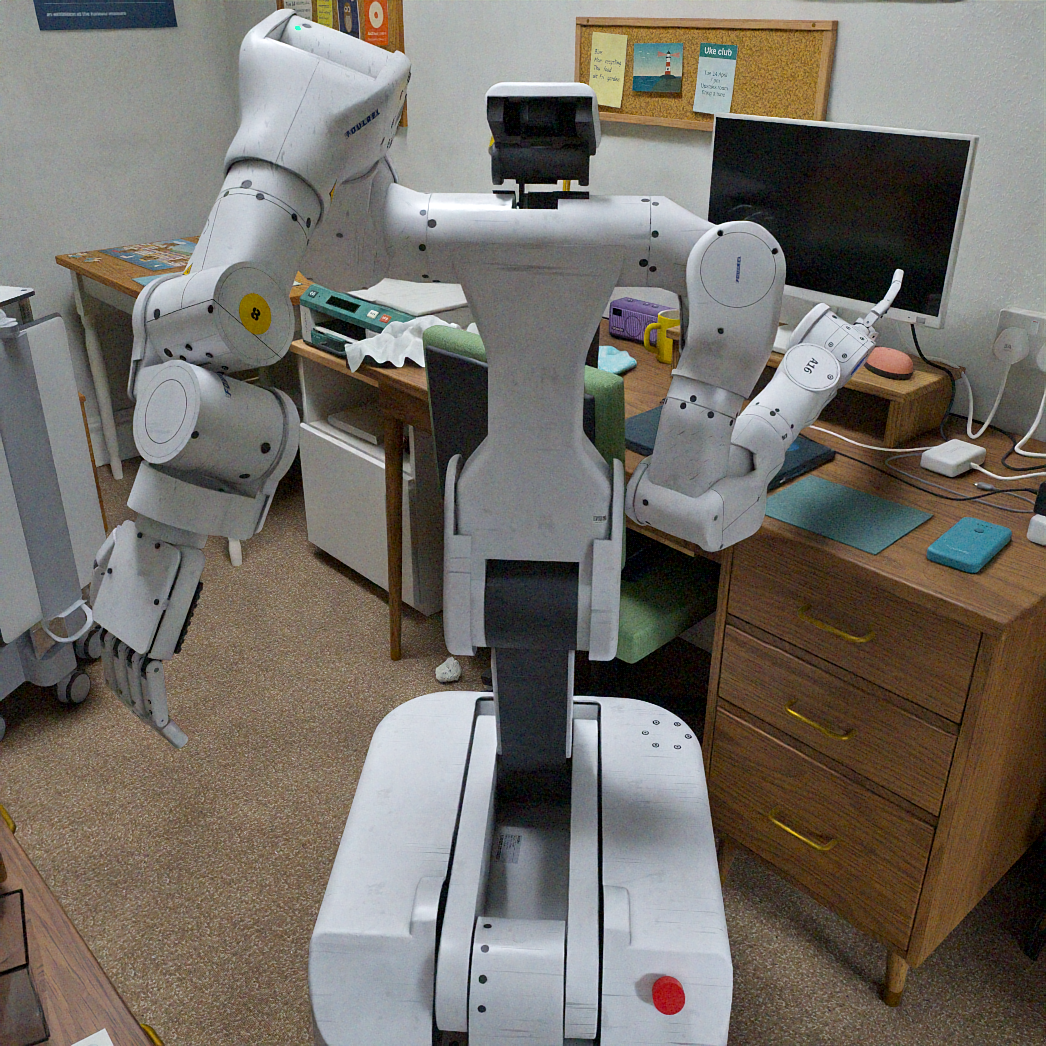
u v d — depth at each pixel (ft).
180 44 10.673
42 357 6.653
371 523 8.623
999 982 5.472
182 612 2.505
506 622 4.283
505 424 4.060
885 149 5.457
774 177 5.993
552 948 4.129
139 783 6.841
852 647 4.729
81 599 7.331
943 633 4.358
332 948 4.188
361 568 8.981
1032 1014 5.299
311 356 8.538
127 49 10.348
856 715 4.828
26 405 6.493
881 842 4.943
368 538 8.735
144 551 2.531
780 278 3.734
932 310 5.528
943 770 4.561
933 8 5.612
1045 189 5.465
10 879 2.939
